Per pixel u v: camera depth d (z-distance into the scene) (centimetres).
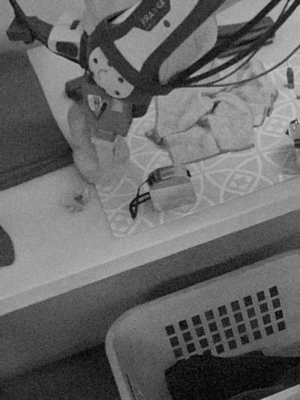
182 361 213.1
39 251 125.1
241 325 226.4
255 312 211.7
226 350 216.2
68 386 219.3
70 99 147.7
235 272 202.6
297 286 211.0
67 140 140.7
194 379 211.0
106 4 103.9
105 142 121.3
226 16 159.3
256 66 142.3
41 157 134.8
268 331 224.3
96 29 97.7
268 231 220.2
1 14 152.3
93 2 104.6
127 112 117.8
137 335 201.4
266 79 142.1
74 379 220.5
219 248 217.8
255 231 218.4
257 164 132.2
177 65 102.0
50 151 135.8
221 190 129.2
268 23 151.9
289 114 139.1
